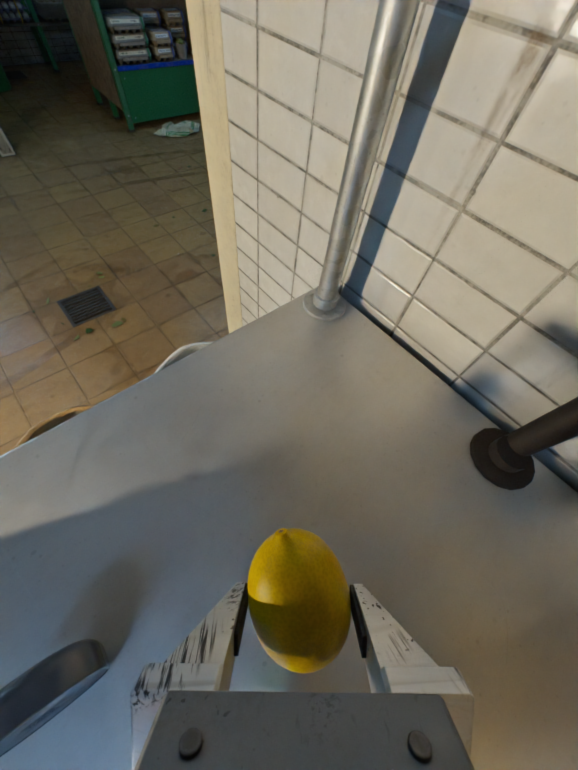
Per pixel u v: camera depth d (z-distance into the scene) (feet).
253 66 1.154
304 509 0.908
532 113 0.671
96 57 7.031
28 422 3.696
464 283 0.983
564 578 0.885
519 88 0.666
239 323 2.649
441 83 0.762
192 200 6.490
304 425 1.049
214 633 0.425
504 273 0.880
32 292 4.740
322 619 0.451
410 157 0.907
